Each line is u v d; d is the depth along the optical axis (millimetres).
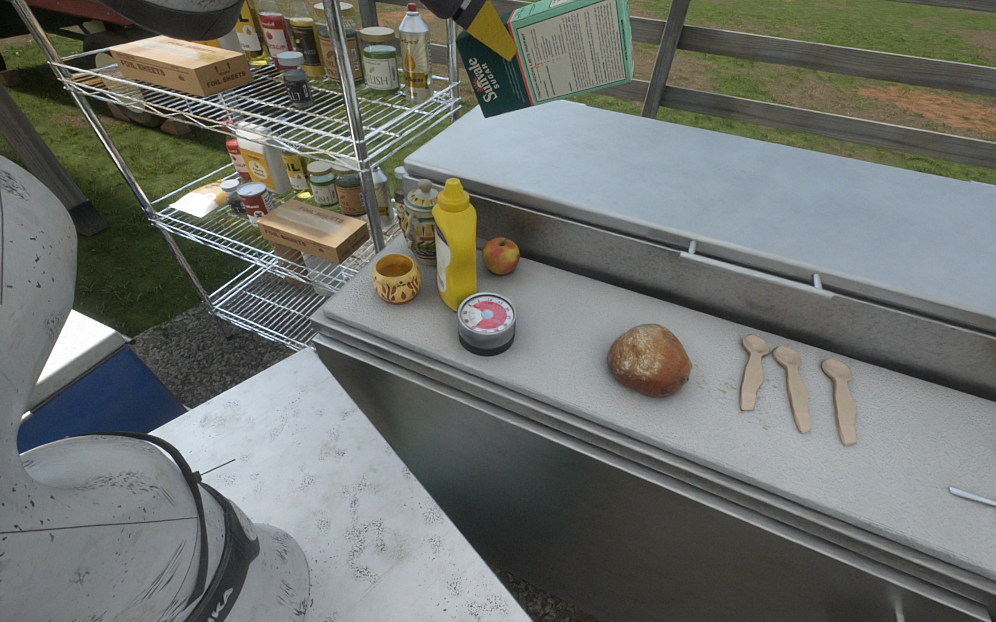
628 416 519
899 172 769
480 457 679
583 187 680
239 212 1310
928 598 445
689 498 508
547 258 730
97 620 197
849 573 474
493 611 374
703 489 507
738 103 2804
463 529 975
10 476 147
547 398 537
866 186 725
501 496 749
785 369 579
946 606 441
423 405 641
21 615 151
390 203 1299
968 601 443
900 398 556
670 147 802
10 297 160
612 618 948
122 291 1877
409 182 746
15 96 3341
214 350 1666
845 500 457
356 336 616
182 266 1435
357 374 666
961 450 506
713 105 2869
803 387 554
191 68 928
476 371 564
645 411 525
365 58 974
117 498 195
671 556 628
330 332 638
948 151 2531
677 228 608
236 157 1418
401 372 617
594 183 691
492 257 658
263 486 441
